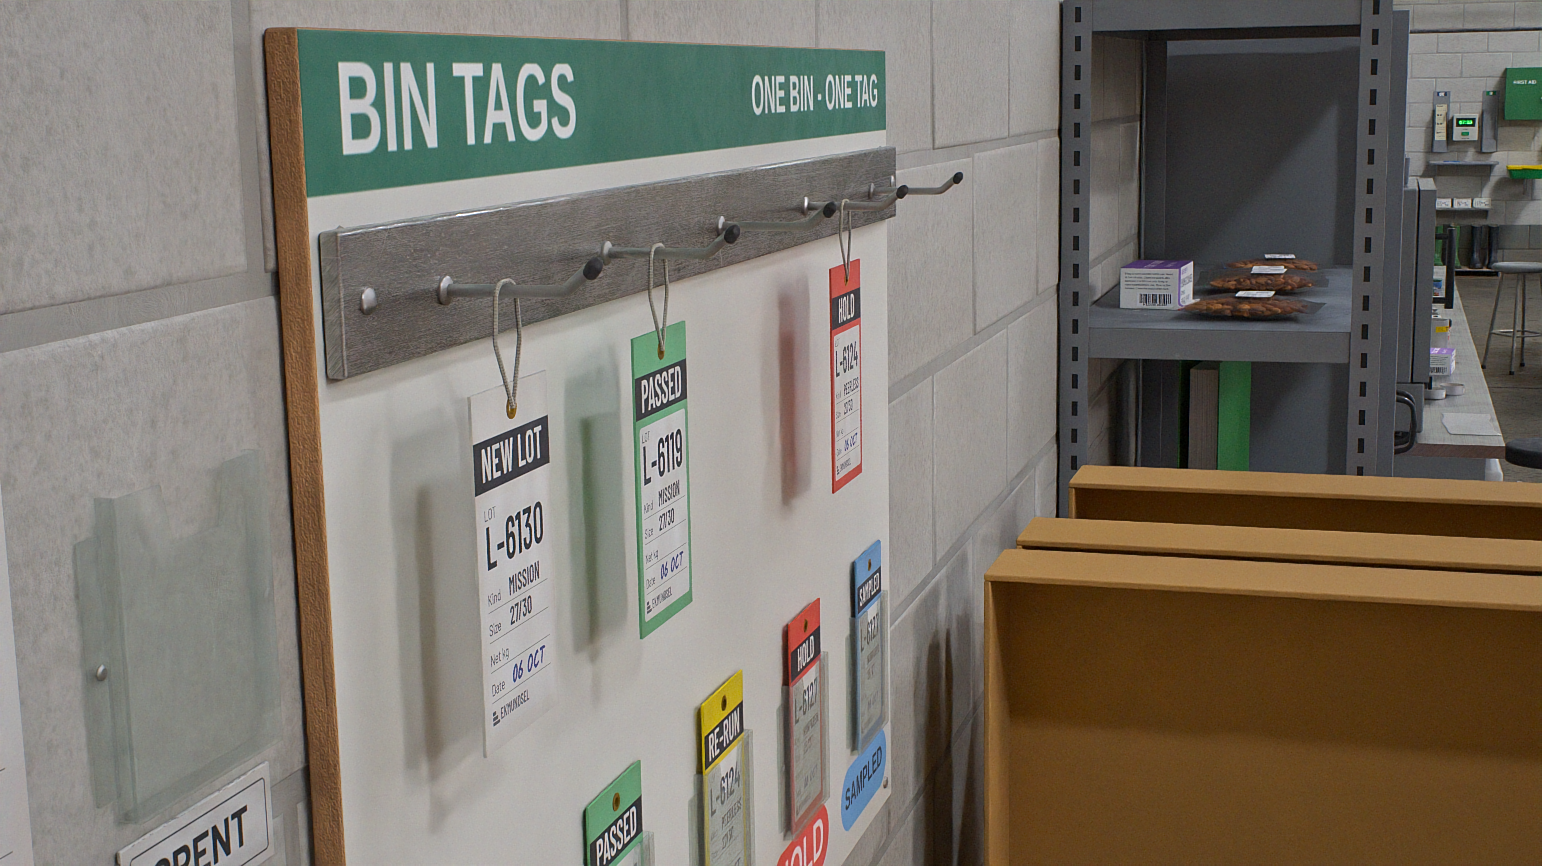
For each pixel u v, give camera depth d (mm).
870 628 1663
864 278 1631
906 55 1821
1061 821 2015
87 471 683
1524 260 17170
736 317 1310
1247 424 3441
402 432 867
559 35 1058
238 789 776
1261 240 3609
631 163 1119
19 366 647
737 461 1323
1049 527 2076
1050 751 2006
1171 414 3712
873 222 1614
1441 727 1887
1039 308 2580
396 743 872
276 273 799
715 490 1281
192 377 742
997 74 2240
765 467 1384
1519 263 11615
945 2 1966
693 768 1258
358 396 828
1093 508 2408
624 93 1105
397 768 873
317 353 795
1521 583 1816
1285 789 1942
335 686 819
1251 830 1959
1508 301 15135
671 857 1224
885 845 1854
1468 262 17308
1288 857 1952
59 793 675
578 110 1043
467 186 920
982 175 2179
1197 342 2669
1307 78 3537
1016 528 2471
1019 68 2377
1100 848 2008
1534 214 17083
